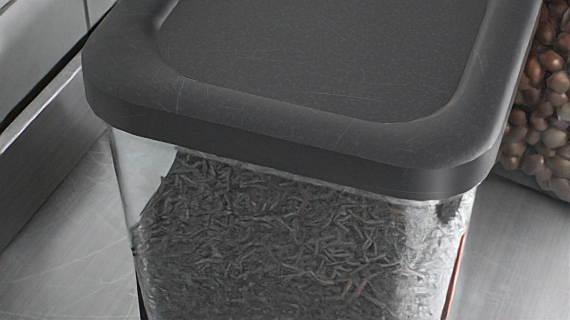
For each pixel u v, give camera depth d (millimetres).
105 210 436
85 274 412
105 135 466
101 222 431
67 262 416
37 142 417
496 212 457
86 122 450
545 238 449
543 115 437
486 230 449
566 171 450
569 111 431
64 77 428
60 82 425
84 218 432
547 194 467
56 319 397
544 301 425
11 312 397
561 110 432
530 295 427
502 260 438
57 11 440
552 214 459
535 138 447
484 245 443
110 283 411
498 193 465
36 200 429
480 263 436
